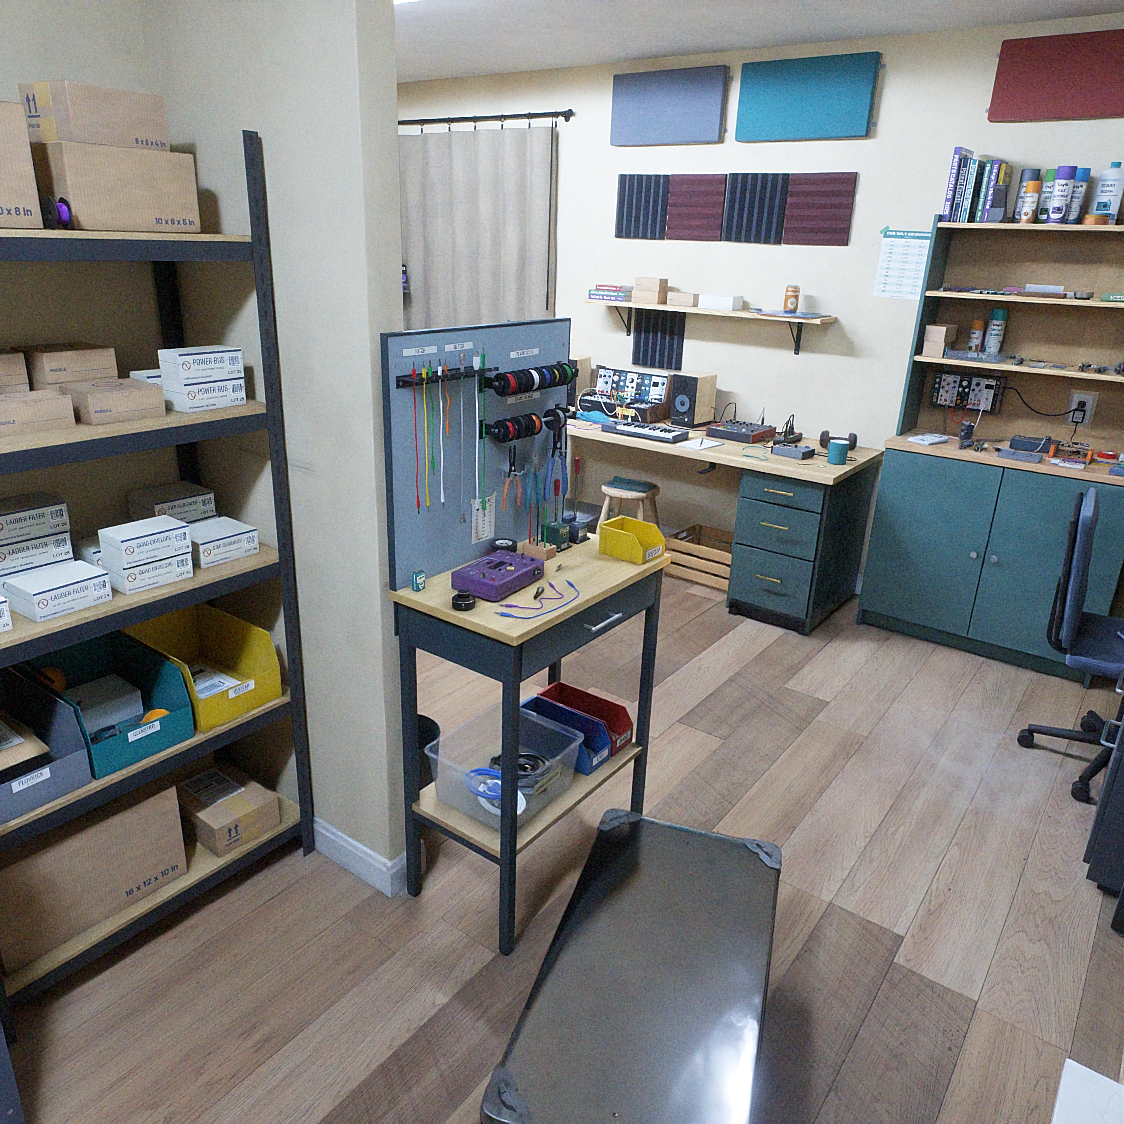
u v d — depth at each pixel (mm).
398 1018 1905
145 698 2125
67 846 1855
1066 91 3266
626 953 1648
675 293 4346
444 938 2123
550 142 4611
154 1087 1737
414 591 1954
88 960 1917
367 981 1995
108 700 2026
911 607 3770
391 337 1762
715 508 4677
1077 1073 980
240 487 2187
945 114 3561
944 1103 1764
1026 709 3284
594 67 4426
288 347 1928
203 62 1846
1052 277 3469
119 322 2047
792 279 4107
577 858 2411
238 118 1827
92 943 1915
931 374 3832
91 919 1943
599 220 4639
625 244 4584
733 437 4074
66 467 2028
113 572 1843
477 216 4995
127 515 2174
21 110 1501
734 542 3897
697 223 4288
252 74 1766
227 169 1891
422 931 2143
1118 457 3490
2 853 1799
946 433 3827
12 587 1714
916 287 3794
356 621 2044
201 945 2078
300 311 1871
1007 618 3545
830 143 3851
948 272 3686
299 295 1859
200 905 2199
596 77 4434
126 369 2086
